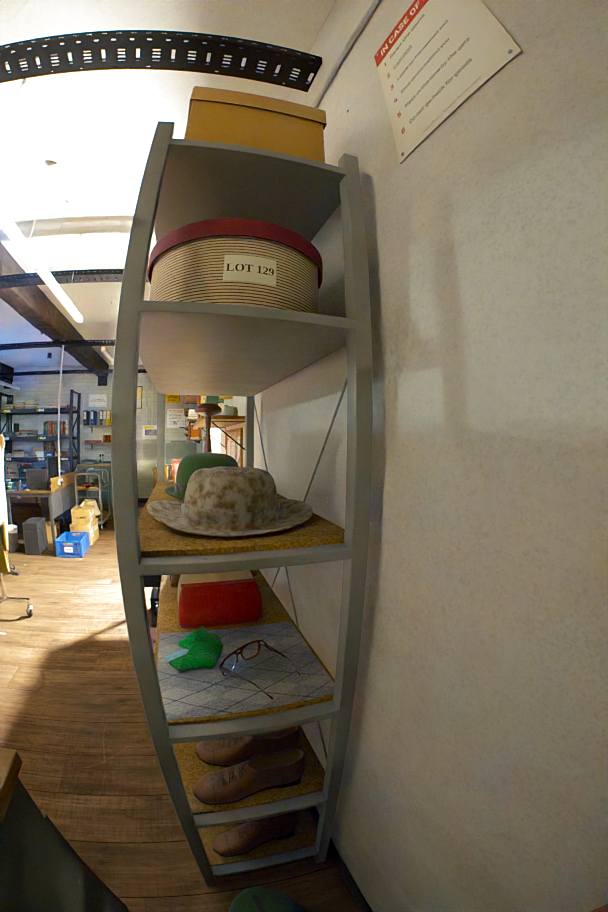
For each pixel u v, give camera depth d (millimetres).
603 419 220
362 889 445
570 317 240
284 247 538
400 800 422
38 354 5278
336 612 741
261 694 605
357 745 600
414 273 463
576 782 165
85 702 1326
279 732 785
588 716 186
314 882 532
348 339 552
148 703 454
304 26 635
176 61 610
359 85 511
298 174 519
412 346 487
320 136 543
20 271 2302
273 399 1247
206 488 641
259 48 592
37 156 1133
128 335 427
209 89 455
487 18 163
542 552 280
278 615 966
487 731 299
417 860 325
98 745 1061
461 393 396
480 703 322
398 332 518
